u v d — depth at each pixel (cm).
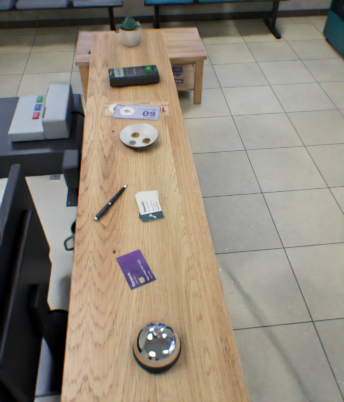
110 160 104.3
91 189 96.4
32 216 88.9
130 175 100.1
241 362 175.4
